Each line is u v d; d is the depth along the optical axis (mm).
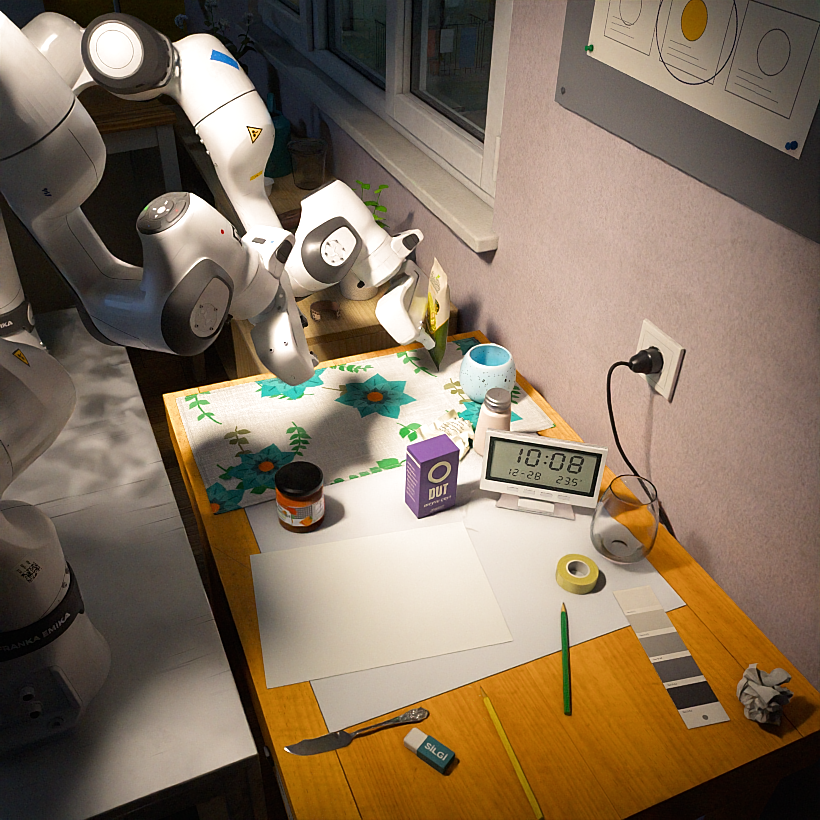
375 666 957
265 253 1028
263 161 1272
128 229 2688
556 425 1341
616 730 901
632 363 1120
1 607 793
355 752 871
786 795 1094
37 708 860
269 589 1045
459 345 1528
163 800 846
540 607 1036
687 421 1117
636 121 1063
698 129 964
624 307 1193
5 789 829
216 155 1236
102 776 843
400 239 1366
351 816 816
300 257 1265
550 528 1150
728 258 981
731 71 899
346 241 1287
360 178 2125
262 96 2886
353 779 847
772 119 862
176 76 1176
